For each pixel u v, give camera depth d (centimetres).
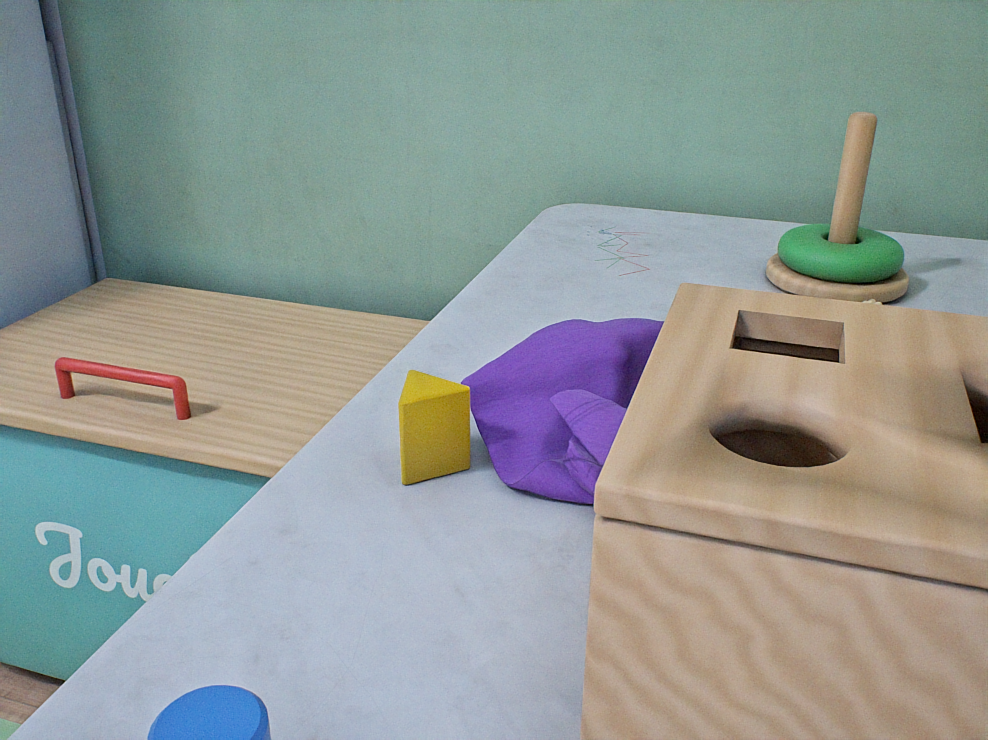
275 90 98.7
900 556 20.7
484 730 31.0
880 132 81.9
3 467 85.8
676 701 24.4
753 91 83.8
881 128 81.8
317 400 82.5
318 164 100.6
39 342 93.5
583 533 41.0
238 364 89.1
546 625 35.6
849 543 21.0
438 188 97.3
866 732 23.0
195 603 36.6
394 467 45.9
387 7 91.2
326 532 41.0
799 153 84.7
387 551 39.7
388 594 37.2
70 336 94.9
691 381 27.5
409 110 94.8
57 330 96.3
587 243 78.3
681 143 87.7
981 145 79.8
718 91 84.8
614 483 22.5
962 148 80.4
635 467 23.2
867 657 22.1
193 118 103.2
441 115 94.0
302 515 42.1
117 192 110.5
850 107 81.9
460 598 37.0
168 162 106.6
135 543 84.3
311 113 98.4
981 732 21.9
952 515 21.4
